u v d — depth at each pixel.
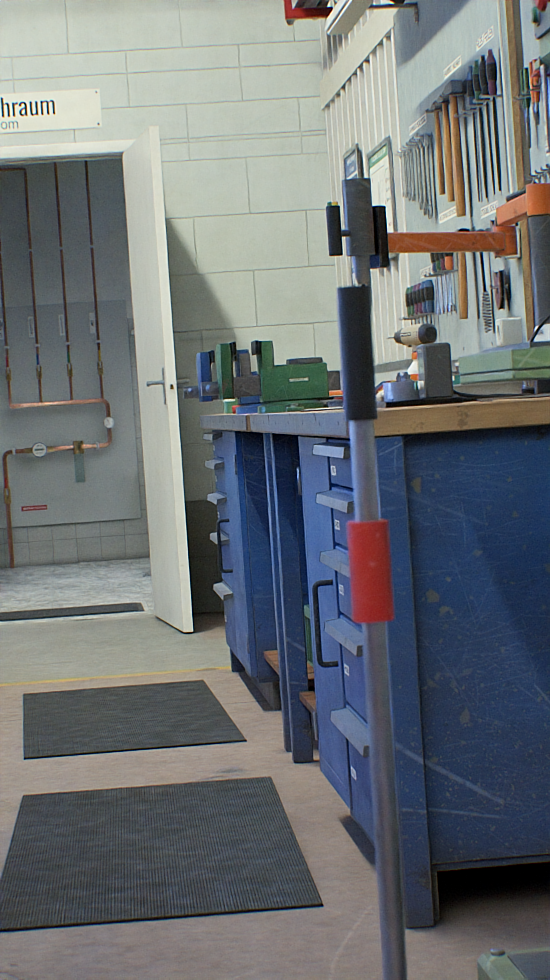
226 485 7.467
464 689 4.031
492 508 4.026
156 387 9.841
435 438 4.014
